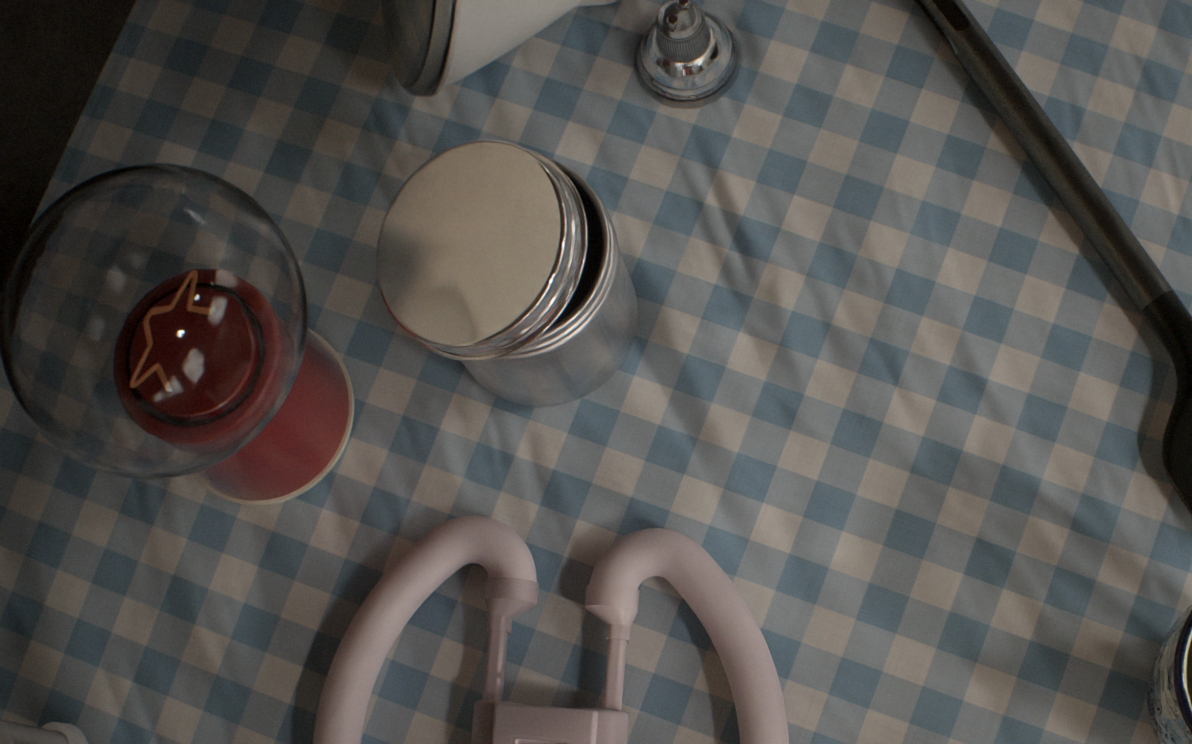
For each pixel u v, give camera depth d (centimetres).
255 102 89.2
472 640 85.5
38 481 86.5
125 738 84.8
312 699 85.1
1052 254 88.1
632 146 88.8
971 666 85.3
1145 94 89.2
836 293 87.8
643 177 88.6
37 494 86.5
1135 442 86.8
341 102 89.2
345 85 89.3
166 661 85.3
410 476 86.6
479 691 85.1
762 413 87.0
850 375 87.2
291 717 85.0
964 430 86.9
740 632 83.4
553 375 82.1
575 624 85.6
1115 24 89.8
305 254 88.1
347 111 89.1
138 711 85.0
